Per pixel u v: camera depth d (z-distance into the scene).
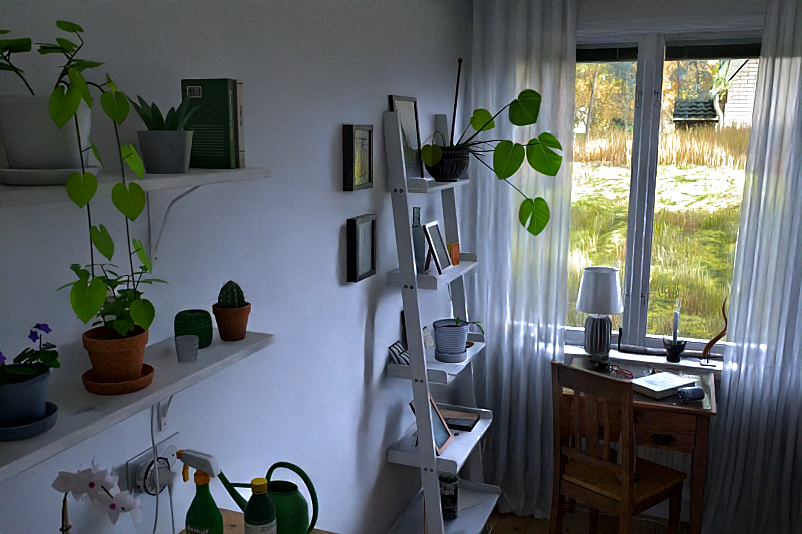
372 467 2.778
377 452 2.815
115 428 1.489
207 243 1.731
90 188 1.060
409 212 2.689
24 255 1.256
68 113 1.034
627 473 2.744
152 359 1.469
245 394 1.928
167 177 1.277
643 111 3.330
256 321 1.953
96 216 1.402
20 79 1.225
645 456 3.459
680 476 2.966
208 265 1.741
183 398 1.687
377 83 2.576
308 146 2.149
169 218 1.599
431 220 3.213
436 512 2.838
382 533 2.923
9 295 1.234
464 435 3.114
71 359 1.369
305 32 2.088
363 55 2.454
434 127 3.165
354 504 2.644
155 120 1.349
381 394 2.812
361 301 2.578
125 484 1.528
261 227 1.944
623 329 3.550
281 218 2.036
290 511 1.621
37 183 1.081
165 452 1.626
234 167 1.535
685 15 3.149
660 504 3.522
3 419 1.088
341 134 2.343
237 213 1.837
